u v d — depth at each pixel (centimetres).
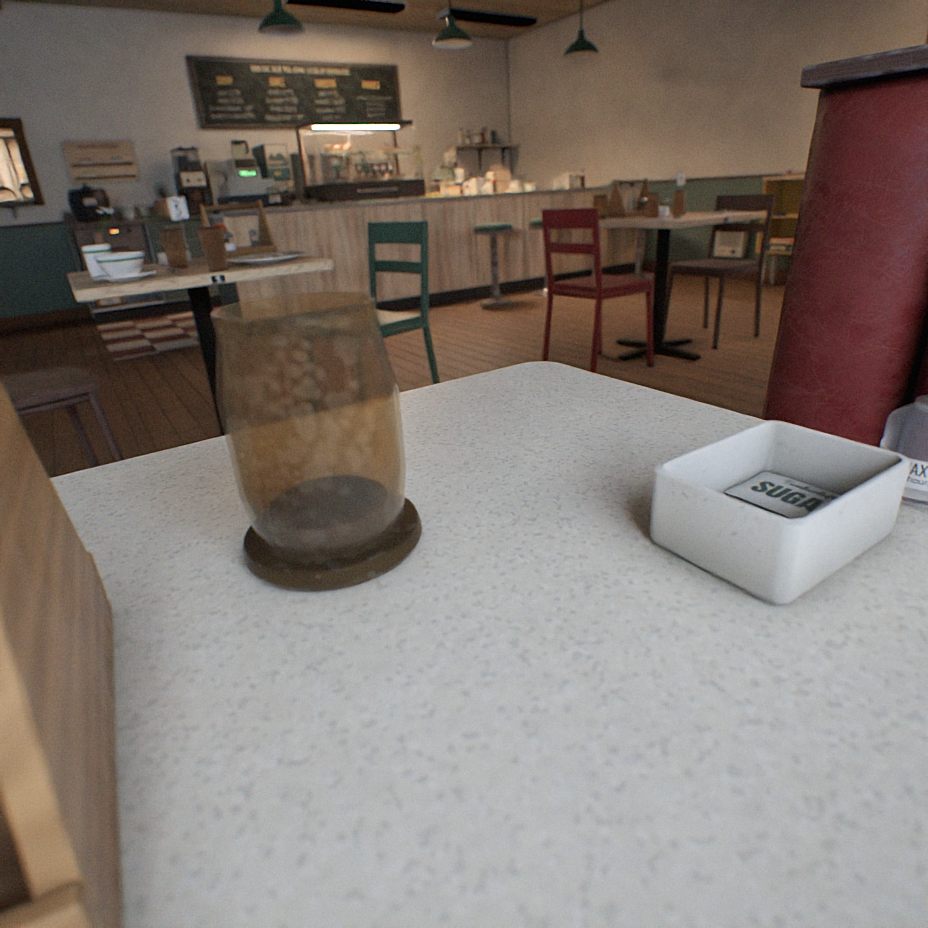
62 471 240.9
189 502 38.3
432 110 741.9
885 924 14.4
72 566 22.0
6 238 555.1
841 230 75.9
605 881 15.8
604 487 36.8
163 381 361.5
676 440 42.8
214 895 16.1
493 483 38.2
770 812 17.3
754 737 19.7
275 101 641.5
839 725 19.9
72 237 534.8
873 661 22.4
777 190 524.4
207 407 307.9
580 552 30.4
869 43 448.4
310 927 15.2
